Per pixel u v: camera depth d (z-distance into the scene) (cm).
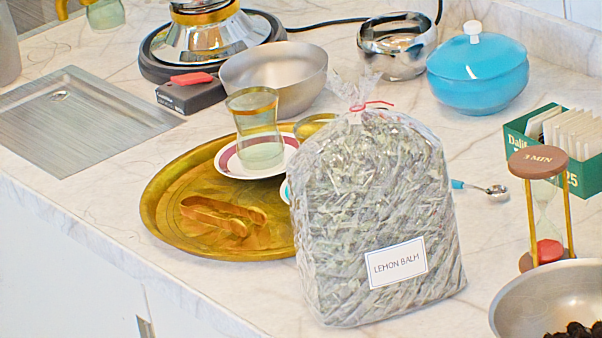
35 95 239.5
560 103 211.7
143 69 234.7
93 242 202.7
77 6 289.5
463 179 198.9
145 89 233.2
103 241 200.3
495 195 193.9
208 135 218.4
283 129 213.4
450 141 207.4
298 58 225.3
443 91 209.4
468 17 231.9
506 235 186.8
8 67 240.3
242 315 180.8
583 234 184.6
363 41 221.3
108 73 239.6
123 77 237.7
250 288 185.2
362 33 226.2
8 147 223.5
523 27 223.5
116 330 216.2
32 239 227.1
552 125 193.3
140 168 213.3
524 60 209.5
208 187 205.7
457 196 195.7
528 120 196.4
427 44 220.3
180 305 190.2
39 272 229.8
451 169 201.4
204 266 190.6
